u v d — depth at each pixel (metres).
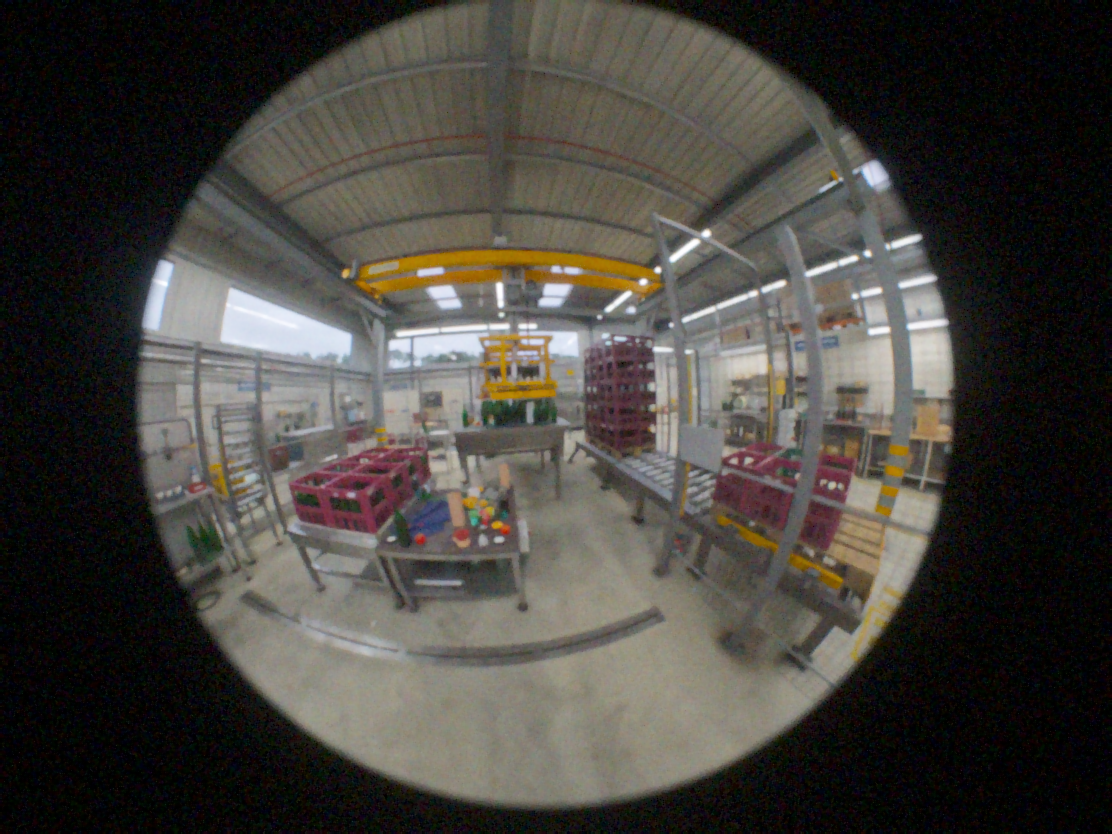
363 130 0.933
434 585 1.018
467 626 0.891
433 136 1.455
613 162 2.168
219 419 0.561
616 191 2.803
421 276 3.242
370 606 0.839
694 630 0.684
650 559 1.444
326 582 0.870
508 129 1.586
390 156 1.532
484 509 1.479
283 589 0.580
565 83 0.901
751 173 1.501
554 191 2.897
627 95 0.974
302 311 3.759
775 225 1.218
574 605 1.094
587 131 1.620
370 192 2.036
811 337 0.410
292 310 3.405
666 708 0.293
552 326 9.789
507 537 1.152
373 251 3.597
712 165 1.703
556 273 3.716
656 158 1.922
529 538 1.945
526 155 2.034
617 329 10.424
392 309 6.553
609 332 10.342
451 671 0.556
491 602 1.122
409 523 1.196
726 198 2.192
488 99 0.955
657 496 1.765
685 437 1.146
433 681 0.469
